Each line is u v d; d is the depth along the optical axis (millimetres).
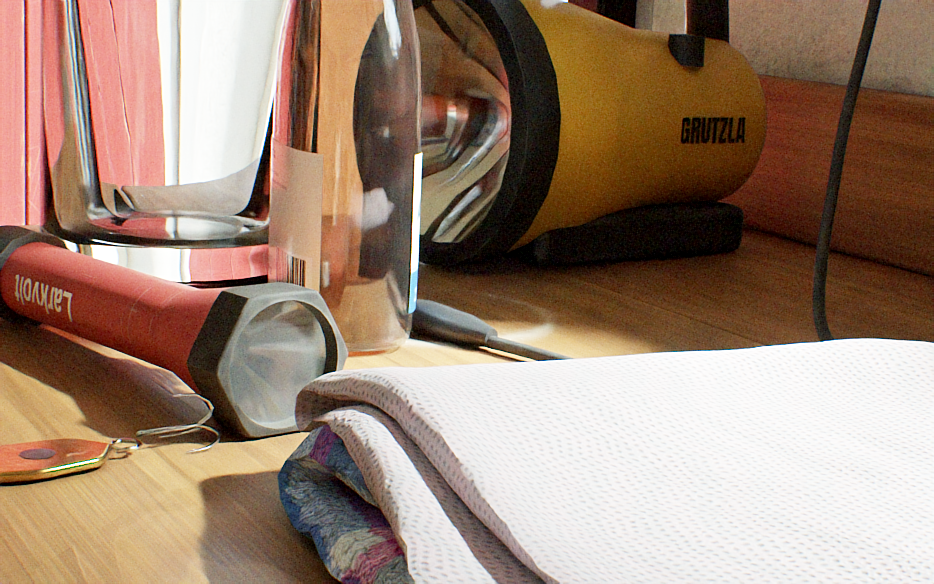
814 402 367
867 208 681
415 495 274
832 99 697
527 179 581
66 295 450
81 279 449
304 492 326
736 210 683
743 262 667
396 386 311
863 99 680
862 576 261
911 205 659
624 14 853
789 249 705
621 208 642
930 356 399
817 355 393
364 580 291
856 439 340
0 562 305
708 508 291
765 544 274
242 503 344
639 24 855
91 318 440
